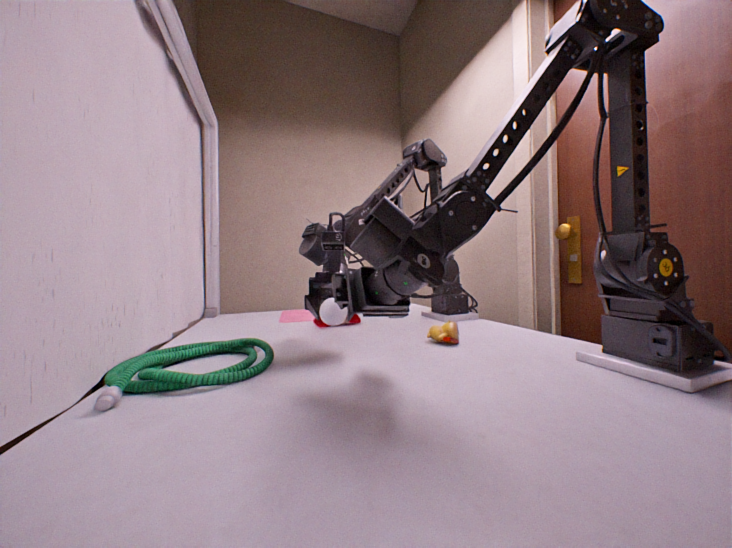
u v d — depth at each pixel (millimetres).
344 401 340
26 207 289
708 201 604
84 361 377
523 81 921
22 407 282
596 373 416
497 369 440
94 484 212
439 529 170
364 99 1757
